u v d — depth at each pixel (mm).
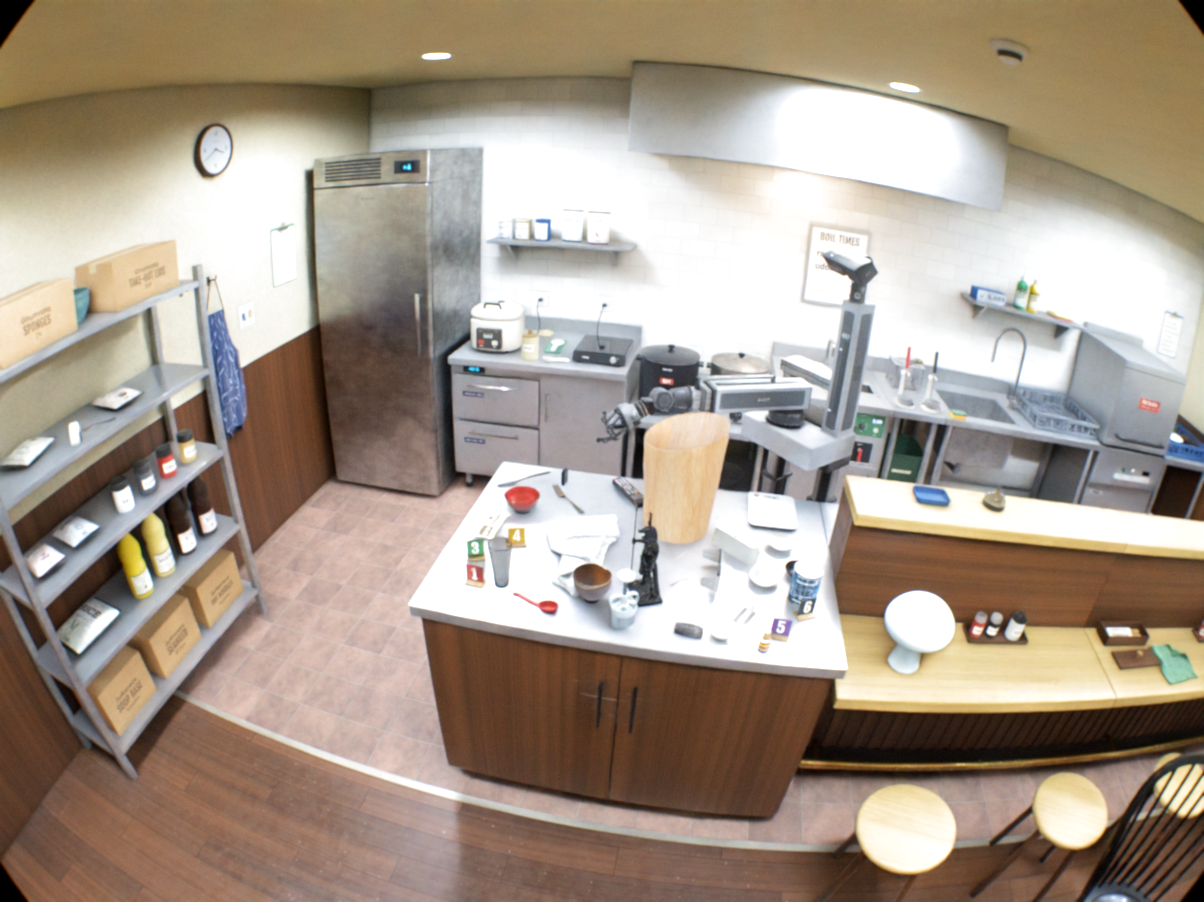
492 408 3716
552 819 2022
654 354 3581
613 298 3970
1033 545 1743
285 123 2854
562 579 1861
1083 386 3370
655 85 2672
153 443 2369
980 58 1306
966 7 920
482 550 1963
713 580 1860
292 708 2331
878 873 1772
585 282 3955
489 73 3223
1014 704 1561
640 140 2802
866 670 1730
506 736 1943
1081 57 925
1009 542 1755
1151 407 2905
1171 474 3458
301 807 1910
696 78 2625
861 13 1210
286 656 2593
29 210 1418
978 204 2601
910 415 3269
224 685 2365
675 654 1654
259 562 3173
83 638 1700
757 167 3470
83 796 1619
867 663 1757
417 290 3307
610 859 1885
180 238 2318
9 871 1128
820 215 3520
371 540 3460
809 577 1767
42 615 1417
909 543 1820
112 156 1763
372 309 3396
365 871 1727
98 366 1967
